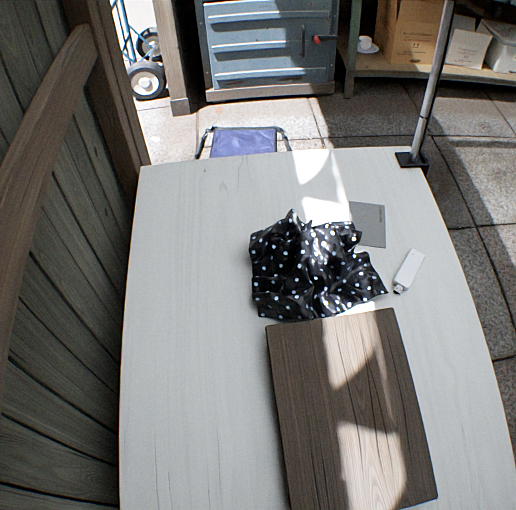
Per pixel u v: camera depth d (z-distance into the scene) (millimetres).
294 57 2010
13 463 354
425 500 459
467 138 2037
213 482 525
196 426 572
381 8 2016
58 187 581
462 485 492
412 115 2144
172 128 2133
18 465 362
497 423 539
